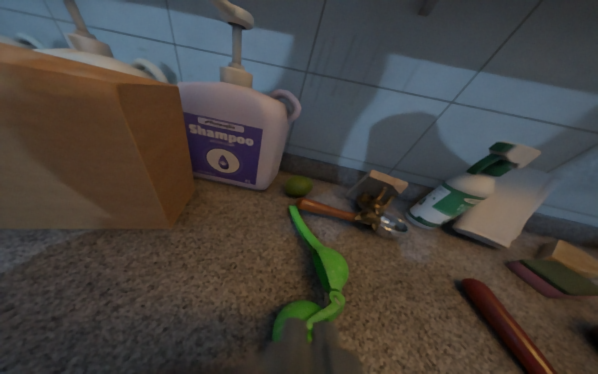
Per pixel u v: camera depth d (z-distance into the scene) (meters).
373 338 0.161
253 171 0.312
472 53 0.264
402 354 0.154
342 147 0.415
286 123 0.296
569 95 0.273
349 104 0.348
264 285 0.185
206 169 0.325
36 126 0.117
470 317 0.199
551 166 0.347
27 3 0.347
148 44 0.351
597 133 0.297
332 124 0.383
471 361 0.160
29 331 0.123
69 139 0.126
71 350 0.119
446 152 0.372
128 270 0.172
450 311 0.200
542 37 0.240
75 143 0.128
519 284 0.262
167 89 0.172
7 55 0.145
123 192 0.170
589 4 0.215
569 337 0.200
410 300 0.203
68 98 0.107
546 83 0.269
